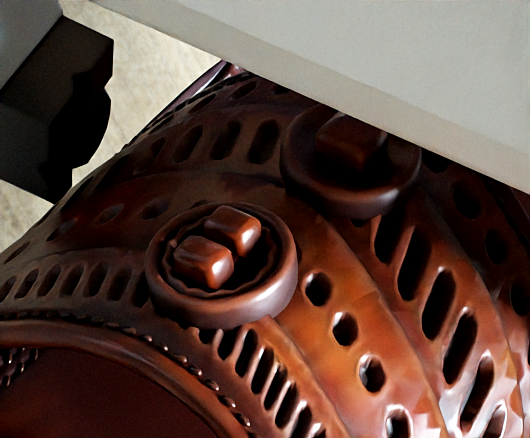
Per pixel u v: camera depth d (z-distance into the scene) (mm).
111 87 338
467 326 163
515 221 172
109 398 219
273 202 166
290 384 149
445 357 161
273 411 147
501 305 166
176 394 148
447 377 160
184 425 218
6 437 215
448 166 174
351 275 159
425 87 136
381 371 154
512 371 164
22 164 188
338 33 136
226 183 171
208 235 158
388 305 159
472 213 173
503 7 126
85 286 164
